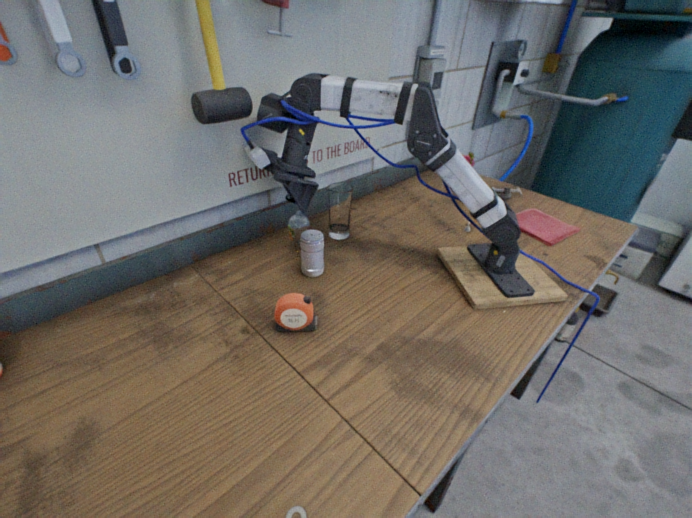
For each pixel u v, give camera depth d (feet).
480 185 2.407
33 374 1.966
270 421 1.791
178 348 2.144
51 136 1.915
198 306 2.442
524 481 4.344
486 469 4.442
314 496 1.526
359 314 2.431
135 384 1.936
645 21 4.664
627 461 4.580
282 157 2.588
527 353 2.203
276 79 2.650
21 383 1.918
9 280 2.114
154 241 2.613
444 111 4.396
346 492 1.542
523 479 4.362
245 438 1.718
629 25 4.785
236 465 1.617
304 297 2.186
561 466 4.502
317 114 3.047
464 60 4.211
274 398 1.896
